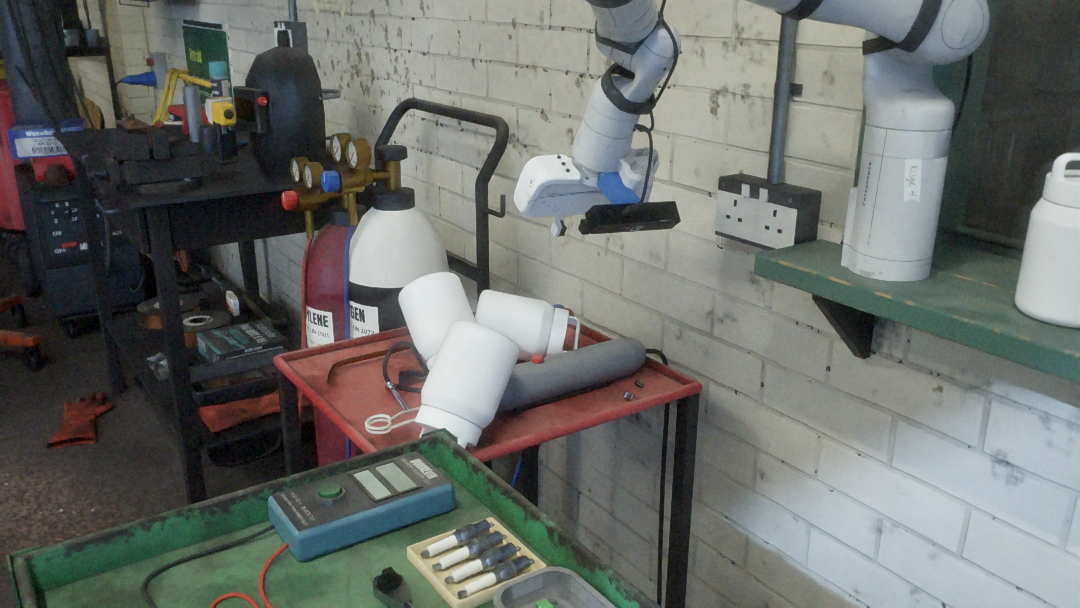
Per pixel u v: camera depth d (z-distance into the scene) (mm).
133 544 896
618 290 1617
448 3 1923
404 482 977
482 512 989
